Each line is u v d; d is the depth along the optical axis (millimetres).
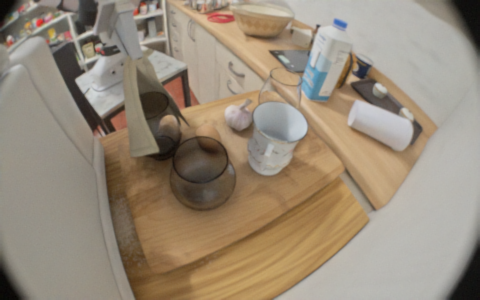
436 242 69
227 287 224
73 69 1028
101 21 167
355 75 617
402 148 353
